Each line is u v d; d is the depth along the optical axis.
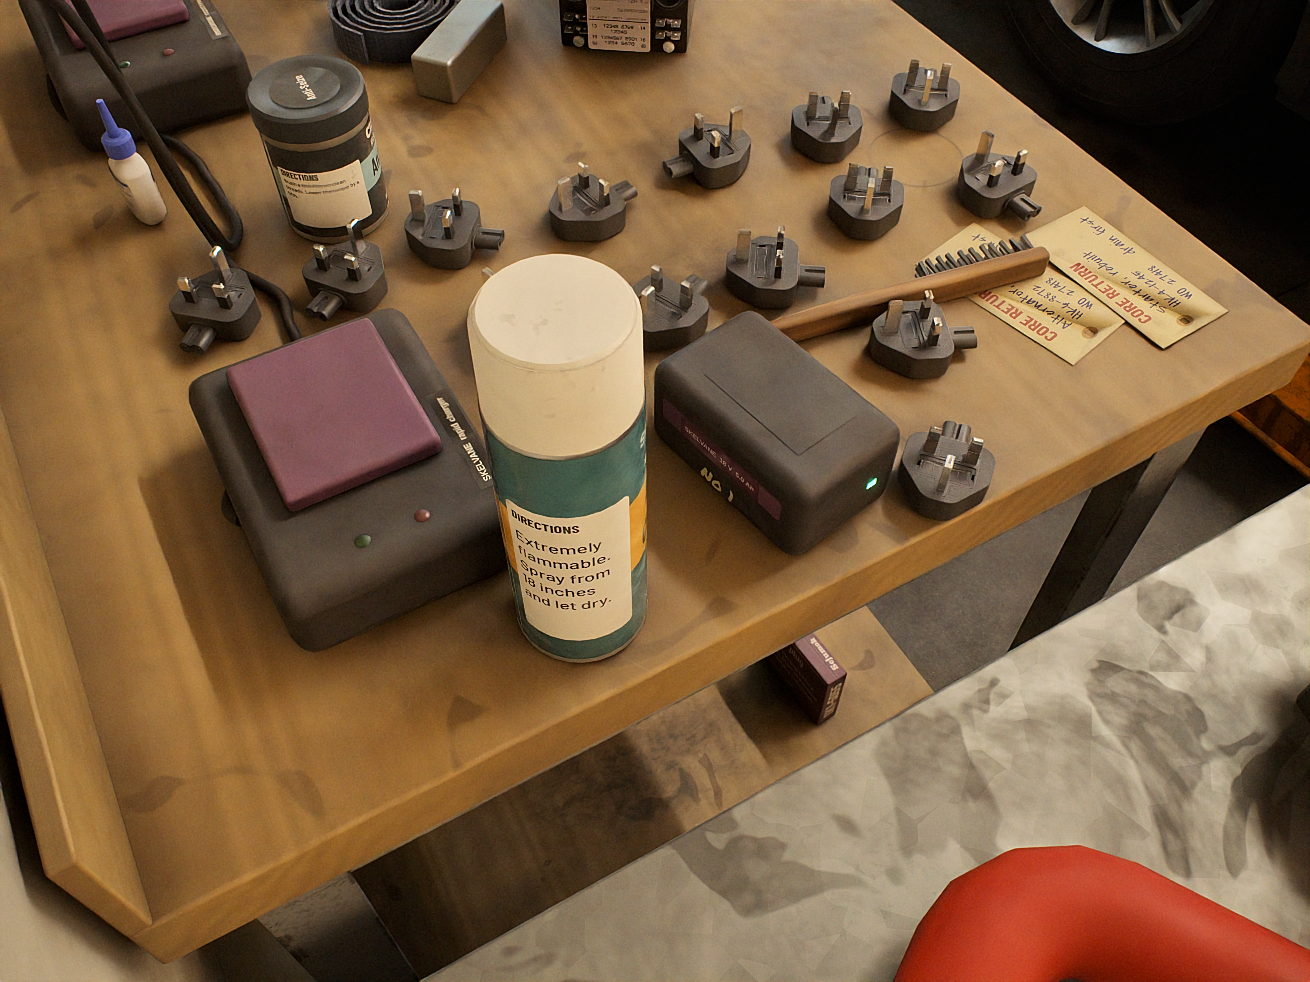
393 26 0.835
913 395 0.651
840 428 0.561
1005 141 0.795
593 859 1.124
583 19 0.836
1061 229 0.736
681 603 0.567
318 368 0.579
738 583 0.575
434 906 1.097
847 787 0.593
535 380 0.386
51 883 0.443
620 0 0.804
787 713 1.220
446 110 0.816
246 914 0.508
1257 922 0.552
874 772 0.598
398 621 0.561
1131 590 0.667
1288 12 1.859
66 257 0.721
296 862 0.497
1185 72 2.045
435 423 0.573
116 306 0.694
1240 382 0.668
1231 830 0.580
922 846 0.575
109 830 0.469
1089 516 0.880
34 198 0.756
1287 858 0.571
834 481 0.546
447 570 0.546
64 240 0.731
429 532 0.533
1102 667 0.636
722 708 1.223
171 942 0.491
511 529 0.473
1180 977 0.486
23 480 0.613
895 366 0.658
